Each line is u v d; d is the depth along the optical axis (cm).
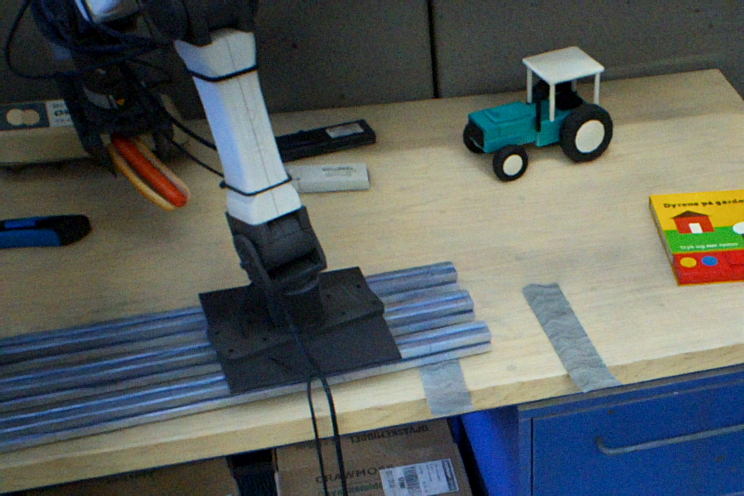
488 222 173.5
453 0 189.3
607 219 175.7
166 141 160.6
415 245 168.3
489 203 177.1
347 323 147.8
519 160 180.2
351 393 145.1
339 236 168.8
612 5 198.1
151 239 165.6
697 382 168.3
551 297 160.9
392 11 187.5
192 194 174.1
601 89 204.1
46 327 151.0
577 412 164.8
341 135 184.4
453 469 201.5
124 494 194.1
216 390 139.7
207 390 139.4
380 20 187.9
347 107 194.9
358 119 192.3
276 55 186.6
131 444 137.0
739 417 176.1
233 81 128.1
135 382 143.1
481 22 193.0
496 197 178.4
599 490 177.1
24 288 156.3
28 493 193.4
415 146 187.5
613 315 159.0
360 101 195.4
